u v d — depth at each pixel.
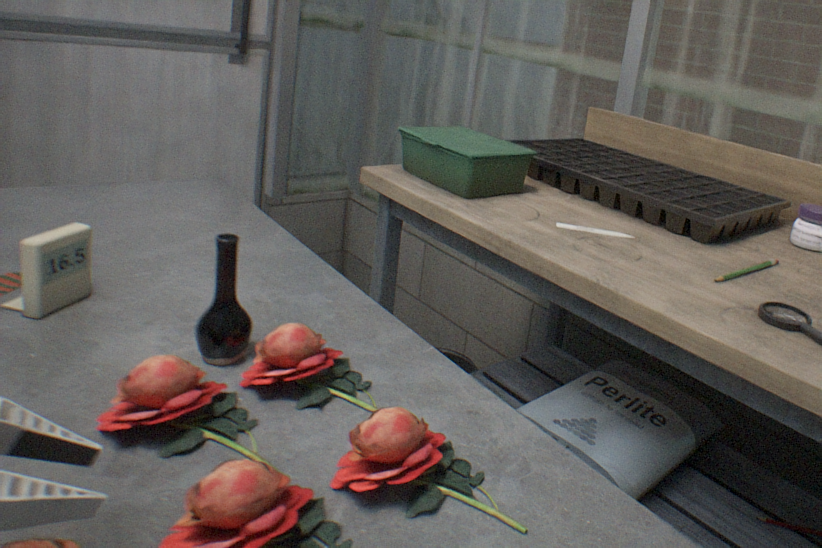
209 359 0.694
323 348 0.774
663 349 0.742
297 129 3.577
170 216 1.103
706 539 0.999
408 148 1.104
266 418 0.627
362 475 0.540
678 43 2.795
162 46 1.855
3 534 0.445
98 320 0.743
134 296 0.813
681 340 0.685
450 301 1.987
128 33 1.782
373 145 2.342
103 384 0.631
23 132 1.650
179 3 1.864
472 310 1.918
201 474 0.539
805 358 0.642
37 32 1.622
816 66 2.398
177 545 0.441
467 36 4.821
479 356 1.905
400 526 0.523
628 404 1.202
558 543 0.533
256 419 0.618
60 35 1.660
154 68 1.855
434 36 4.594
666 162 1.400
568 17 3.211
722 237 1.012
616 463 1.027
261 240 1.069
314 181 3.587
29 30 1.608
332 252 2.373
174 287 0.856
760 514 1.074
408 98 4.225
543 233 0.909
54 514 0.358
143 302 0.803
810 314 0.762
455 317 1.974
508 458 0.632
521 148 1.098
